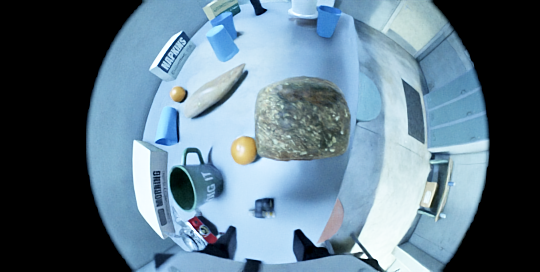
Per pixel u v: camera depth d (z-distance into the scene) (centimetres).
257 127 17.0
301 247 7.4
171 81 26.1
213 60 25.8
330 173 21.8
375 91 51.0
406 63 107.0
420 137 92.1
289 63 24.7
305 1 20.0
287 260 19.4
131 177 16.8
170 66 20.9
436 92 64.9
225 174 22.2
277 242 20.2
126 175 13.8
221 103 23.9
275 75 24.3
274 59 24.9
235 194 21.7
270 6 29.7
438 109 66.1
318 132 14.5
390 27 89.3
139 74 13.4
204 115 23.8
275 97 14.9
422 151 90.4
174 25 15.5
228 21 18.5
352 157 93.3
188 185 18.1
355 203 88.5
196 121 23.7
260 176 22.0
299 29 26.5
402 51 111.2
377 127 95.6
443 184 54.2
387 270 63.7
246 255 19.7
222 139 23.0
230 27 21.0
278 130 15.1
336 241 84.1
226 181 22.0
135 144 16.7
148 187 15.0
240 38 26.6
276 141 15.6
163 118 18.5
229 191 21.8
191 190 18.2
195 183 13.5
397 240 76.6
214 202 21.5
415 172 88.0
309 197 21.3
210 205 21.4
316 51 25.1
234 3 23.1
